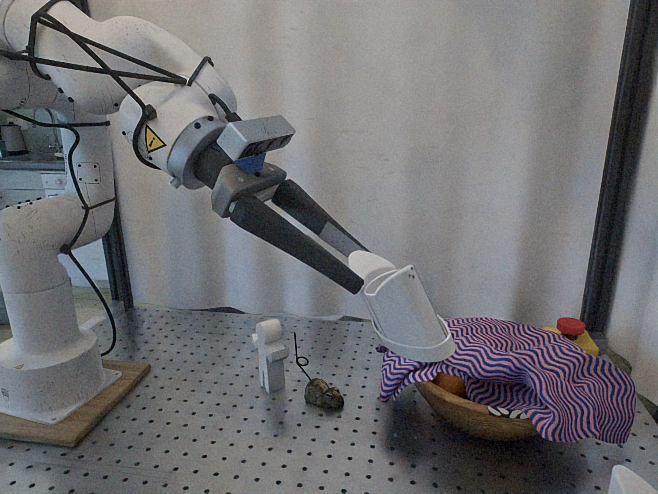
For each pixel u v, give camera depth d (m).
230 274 0.984
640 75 0.699
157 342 0.868
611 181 0.749
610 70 0.744
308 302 0.948
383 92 0.815
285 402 0.692
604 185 0.770
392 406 0.679
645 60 0.692
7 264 0.603
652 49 0.709
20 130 3.586
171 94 0.475
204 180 0.475
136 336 0.892
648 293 0.676
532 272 0.859
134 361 0.807
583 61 0.752
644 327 0.682
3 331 2.806
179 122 0.459
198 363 0.802
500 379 0.572
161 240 0.976
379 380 0.742
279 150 0.880
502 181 0.821
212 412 0.672
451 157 0.828
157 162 0.479
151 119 0.457
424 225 0.869
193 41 0.845
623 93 0.710
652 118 0.708
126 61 0.491
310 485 0.543
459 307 0.918
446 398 0.568
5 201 3.275
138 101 0.445
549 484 0.540
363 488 0.538
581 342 0.737
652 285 0.664
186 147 0.454
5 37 0.505
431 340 0.380
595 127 0.774
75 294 3.325
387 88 0.811
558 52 0.744
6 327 2.855
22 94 0.562
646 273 0.732
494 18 0.752
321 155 0.861
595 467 0.563
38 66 0.503
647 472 0.554
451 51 0.774
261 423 0.648
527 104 0.771
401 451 0.593
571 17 0.730
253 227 0.435
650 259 0.720
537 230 0.834
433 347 0.376
